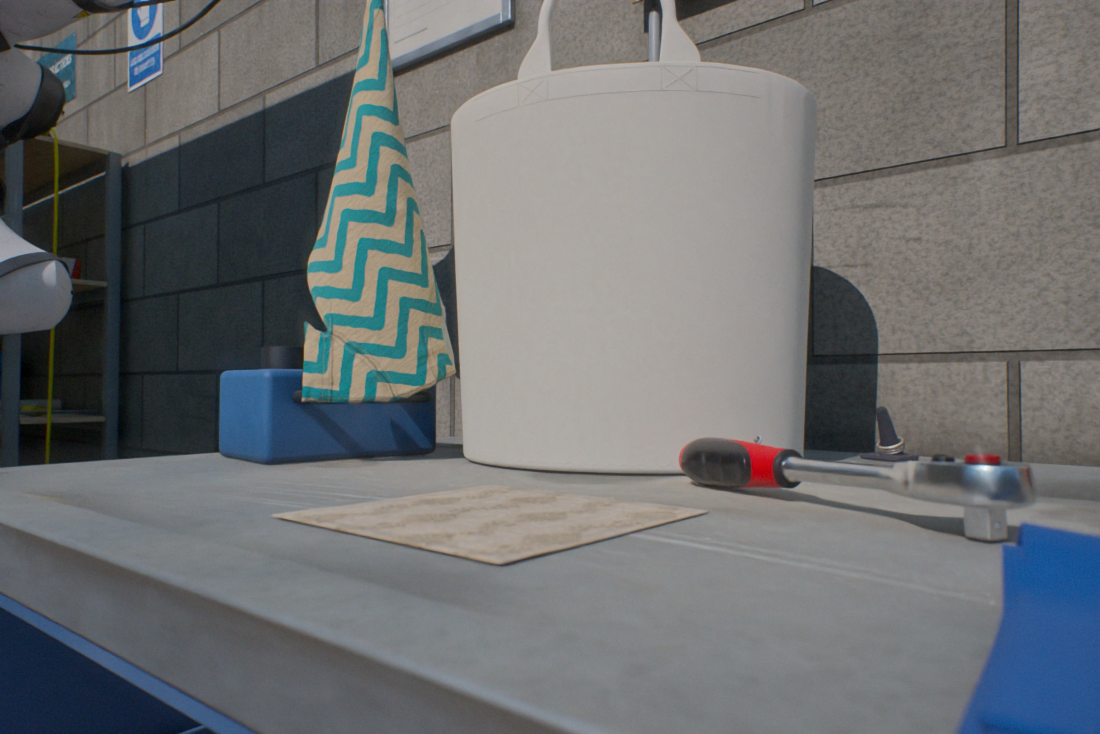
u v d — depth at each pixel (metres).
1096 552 0.241
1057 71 0.732
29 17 0.957
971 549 0.336
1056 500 0.483
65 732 0.635
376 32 0.715
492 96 0.639
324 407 0.708
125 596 0.310
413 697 0.195
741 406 0.602
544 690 0.178
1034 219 0.740
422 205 1.322
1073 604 0.222
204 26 1.847
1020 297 0.746
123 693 0.668
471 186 0.666
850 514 0.425
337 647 0.213
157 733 0.689
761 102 0.604
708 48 0.970
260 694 0.243
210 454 0.785
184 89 1.911
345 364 0.669
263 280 1.656
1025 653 0.184
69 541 0.353
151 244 2.019
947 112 0.791
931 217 0.798
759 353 0.608
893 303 0.820
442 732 0.188
